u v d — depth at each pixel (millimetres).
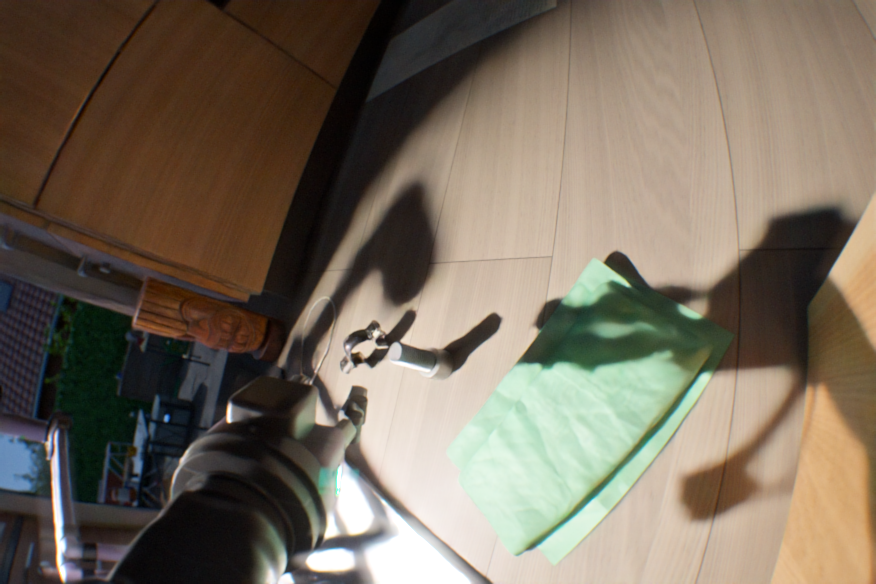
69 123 330
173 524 93
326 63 614
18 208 323
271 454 128
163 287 472
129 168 397
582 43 360
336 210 626
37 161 306
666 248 247
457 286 380
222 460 118
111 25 344
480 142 426
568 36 379
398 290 443
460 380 341
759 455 166
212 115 476
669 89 273
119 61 364
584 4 375
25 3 248
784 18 200
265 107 538
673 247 243
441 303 388
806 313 168
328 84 630
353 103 723
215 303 535
